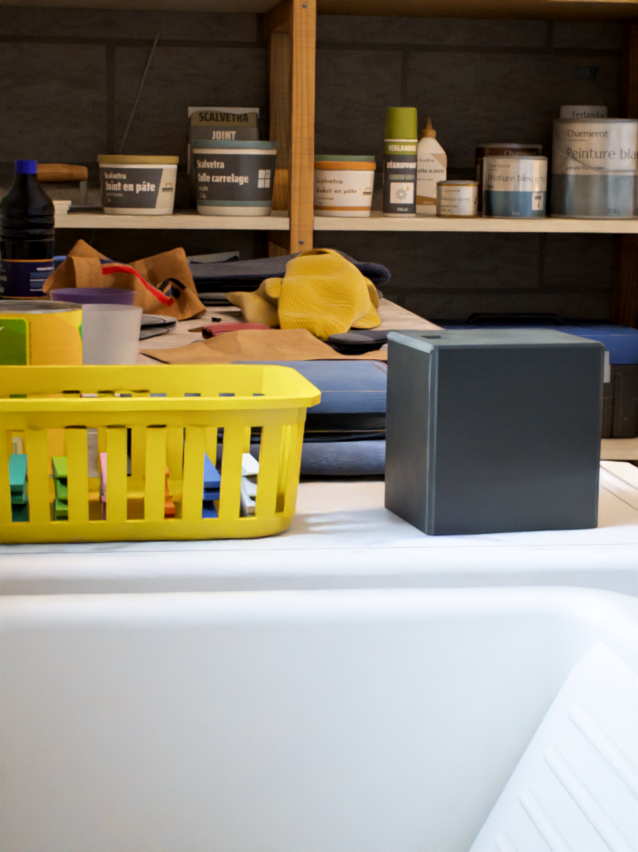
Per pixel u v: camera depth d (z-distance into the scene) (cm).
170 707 75.8
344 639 76.4
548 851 70.8
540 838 72.1
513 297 305.7
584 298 307.4
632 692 70.8
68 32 288.4
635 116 298.3
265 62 293.5
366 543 87.5
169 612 75.4
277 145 264.9
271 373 97.7
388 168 266.9
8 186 291.2
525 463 90.0
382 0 263.6
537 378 89.4
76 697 75.2
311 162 258.2
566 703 76.4
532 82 300.0
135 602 75.6
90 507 93.9
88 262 173.7
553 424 90.1
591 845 67.5
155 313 182.5
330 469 103.4
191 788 76.4
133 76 291.0
